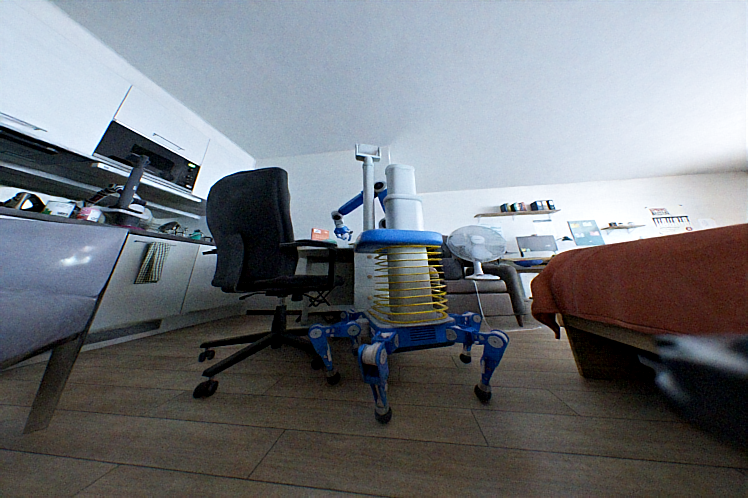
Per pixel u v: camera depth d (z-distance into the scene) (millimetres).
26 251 507
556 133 2282
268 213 800
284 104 1832
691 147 2591
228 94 1722
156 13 1188
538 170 3107
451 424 492
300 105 1846
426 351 959
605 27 1296
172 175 1658
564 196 3503
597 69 1566
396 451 420
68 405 594
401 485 352
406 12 1204
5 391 676
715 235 387
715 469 370
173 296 1403
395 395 614
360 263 1166
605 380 677
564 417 509
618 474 364
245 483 360
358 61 1475
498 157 2737
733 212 3068
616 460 391
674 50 1440
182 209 2206
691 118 2092
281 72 1545
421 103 1848
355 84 1653
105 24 1235
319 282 963
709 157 2831
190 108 1857
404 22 1252
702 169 3168
